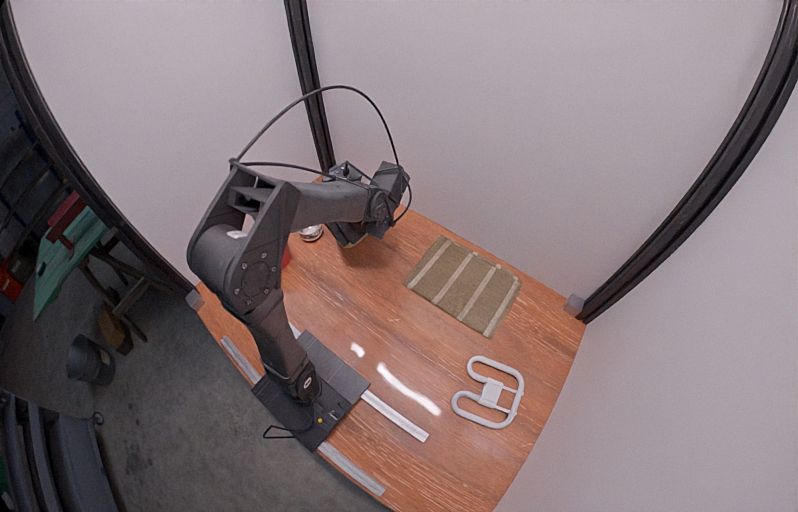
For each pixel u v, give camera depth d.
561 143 0.410
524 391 0.529
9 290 1.030
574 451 0.317
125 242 0.402
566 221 0.509
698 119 0.223
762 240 0.136
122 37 0.225
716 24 0.120
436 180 0.669
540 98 0.379
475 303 0.647
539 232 0.576
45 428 0.440
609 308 0.522
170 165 0.462
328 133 0.788
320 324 0.620
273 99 0.606
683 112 0.235
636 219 0.397
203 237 0.221
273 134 0.668
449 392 0.536
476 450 0.464
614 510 0.158
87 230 0.761
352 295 0.663
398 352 0.586
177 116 0.421
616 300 0.495
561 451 0.351
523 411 0.505
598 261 0.515
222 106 0.501
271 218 0.228
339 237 0.604
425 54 0.440
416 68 0.474
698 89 0.198
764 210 0.138
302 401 0.456
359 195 0.383
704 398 0.146
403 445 0.474
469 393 0.517
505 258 0.707
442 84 0.470
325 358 0.550
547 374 0.547
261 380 0.513
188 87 0.406
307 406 0.482
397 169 0.508
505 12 0.307
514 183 0.533
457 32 0.375
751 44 0.095
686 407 0.165
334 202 0.329
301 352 0.376
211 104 0.475
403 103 0.558
